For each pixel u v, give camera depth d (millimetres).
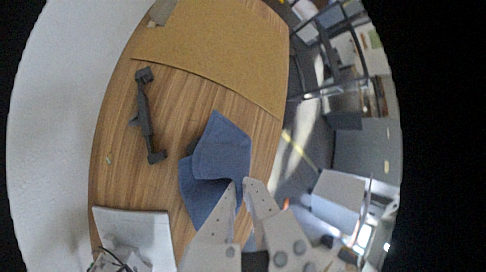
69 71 53
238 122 190
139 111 138
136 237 162
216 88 179
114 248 140
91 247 149
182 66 163
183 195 161
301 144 1140
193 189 159
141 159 166
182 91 170
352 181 581
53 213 50
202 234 65
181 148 177
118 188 161
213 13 162
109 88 144
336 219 693
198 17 158
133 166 164
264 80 192
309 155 1198
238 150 156
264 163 207
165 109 168
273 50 192
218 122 181
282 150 1071
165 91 165
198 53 166
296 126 1100
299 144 1130
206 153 117
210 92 178
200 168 107
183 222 186
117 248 146
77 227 109
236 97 187
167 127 170
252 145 199
